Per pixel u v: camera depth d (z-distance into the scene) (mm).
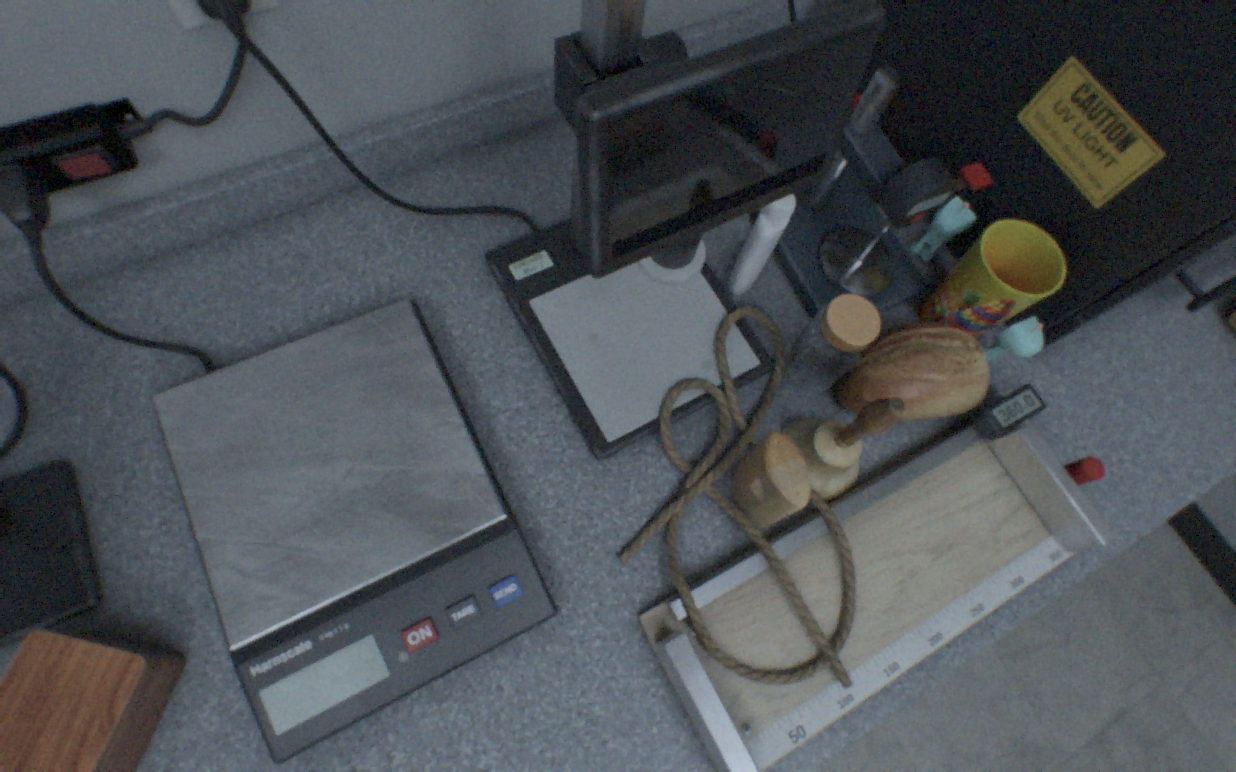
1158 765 1441
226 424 547
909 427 674
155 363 611
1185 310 768
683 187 385
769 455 531
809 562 600
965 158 690
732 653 564
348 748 518
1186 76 493
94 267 622
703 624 551
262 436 547
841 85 388
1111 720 1464
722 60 333
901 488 636
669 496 620
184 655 527
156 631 532
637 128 330
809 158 430
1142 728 1466
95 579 531
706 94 336
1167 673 1516
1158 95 514
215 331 628
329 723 502
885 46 720
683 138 353
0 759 444
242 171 626
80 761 448
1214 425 716
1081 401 708
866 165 612
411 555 526
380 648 518
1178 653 1536
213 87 556
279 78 490
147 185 604
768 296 711
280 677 500
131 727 476
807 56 353
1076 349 732
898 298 699
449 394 578
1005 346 653
